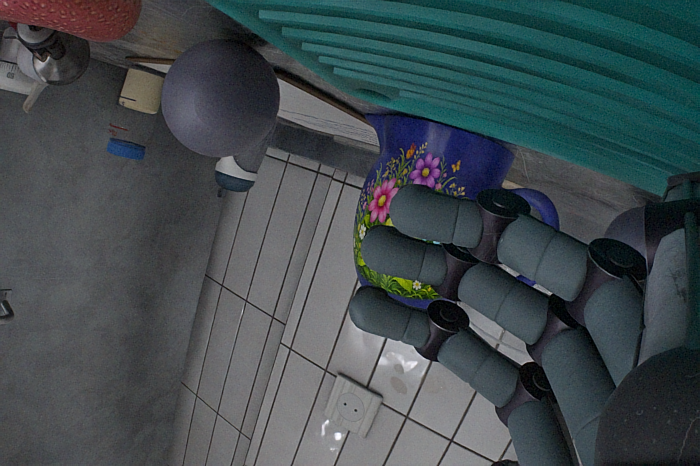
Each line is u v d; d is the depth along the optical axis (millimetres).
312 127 565
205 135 169
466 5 62
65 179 508
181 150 671
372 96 174
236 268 851
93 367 646
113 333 667
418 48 92
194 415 921
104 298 630
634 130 83
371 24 84
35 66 233
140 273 683
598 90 73
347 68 127
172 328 793
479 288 107
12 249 465
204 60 160
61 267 543
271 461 712
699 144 68
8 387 498
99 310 628
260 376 815
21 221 466
